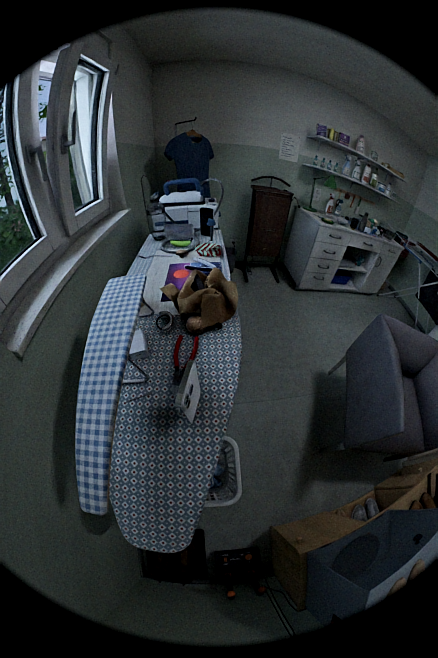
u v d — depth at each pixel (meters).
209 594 0.252
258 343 1.532
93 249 0.586
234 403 1.206
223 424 0.323
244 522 0.690
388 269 1.643
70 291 0.505
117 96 0.368
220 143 1.188
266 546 0.562
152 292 0.563
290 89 0.651
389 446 0.571
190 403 0.273
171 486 0.243
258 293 1.952
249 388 1.277
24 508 0.129
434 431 0.447
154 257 0.711
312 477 0.845
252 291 1.971
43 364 0.371
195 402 0.318
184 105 0.849
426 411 0.557
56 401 0.400
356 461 0.858
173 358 0.415
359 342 0.953
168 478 0.253
